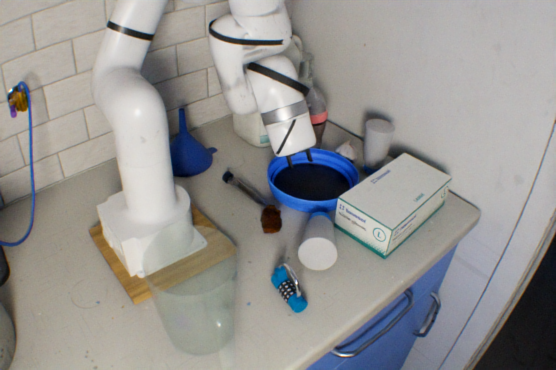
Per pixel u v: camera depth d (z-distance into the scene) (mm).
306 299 671
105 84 595
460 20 736
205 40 961
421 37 823
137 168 608
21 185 825
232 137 1038
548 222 724
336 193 874
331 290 685
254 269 717
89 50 792
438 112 865
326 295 677
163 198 657
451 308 1031
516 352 1547
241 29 613
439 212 840
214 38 624
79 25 750
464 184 879
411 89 897
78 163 900
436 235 788
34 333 584
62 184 880
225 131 1059
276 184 894
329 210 829
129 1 596
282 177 913
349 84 1032
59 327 600
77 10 730
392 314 842
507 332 1637
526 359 1509
